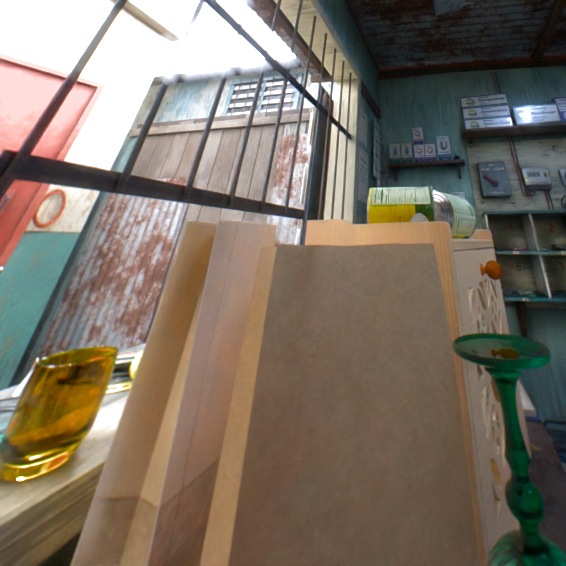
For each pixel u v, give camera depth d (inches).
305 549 6.09
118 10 15.96
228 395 13.32
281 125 101.39
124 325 79.15
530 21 76.57
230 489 7.53
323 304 8.56
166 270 84.00
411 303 9.48
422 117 86.46
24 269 81.72
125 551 9.97
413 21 78.17
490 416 12.67
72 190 94.15
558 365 55.22
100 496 10.51
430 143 81.98
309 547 6.12
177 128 109.07
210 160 100.32
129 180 15.85
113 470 10.84
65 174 13.23
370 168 74.27
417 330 9.10
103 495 10.53
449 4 70.30
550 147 74.37
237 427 8.16
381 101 92.14
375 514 6.78
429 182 76.75
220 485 7.72
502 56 91.84
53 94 83.33
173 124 112.69
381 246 10.29
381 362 8.39
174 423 11.25
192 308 13.67
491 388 13.73
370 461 7.21
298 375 7.44
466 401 10.86
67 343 80.02
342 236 15.91
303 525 6.23
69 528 11.32
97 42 14.78
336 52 52.14
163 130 110.02
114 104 109.30
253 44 28.27
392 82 94.86
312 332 8.05
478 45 86.73
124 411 11.58
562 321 58.14
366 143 72.75
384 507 6.89
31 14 89.48
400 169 80.07
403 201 17.47
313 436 6.99
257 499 6.13
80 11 102.17
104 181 14.69
